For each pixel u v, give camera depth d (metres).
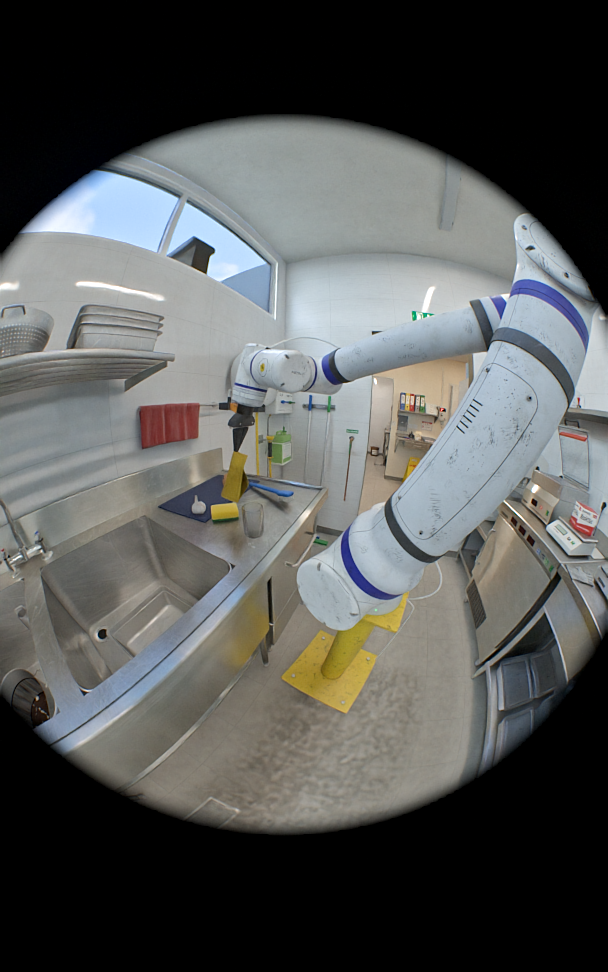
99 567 0.506
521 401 0.088
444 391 2.930
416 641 0.859
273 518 0.748
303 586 0.369
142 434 0.713
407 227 0.584
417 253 0.861
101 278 0.325
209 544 0.580
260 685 0.705
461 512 0.159
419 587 1.310
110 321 0.286
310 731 0.436
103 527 0.576
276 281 1.409
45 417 0.354
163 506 0.781
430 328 0.236
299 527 0.677
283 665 0.835
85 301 0.325
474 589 0.921
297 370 0.412
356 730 0.405
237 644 0.428
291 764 0.249
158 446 0.865
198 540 0.594
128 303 0.499
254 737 0.398
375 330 1.392
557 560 0.245
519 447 0.101
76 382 0.438
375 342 0.332
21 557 0.229
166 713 0.175
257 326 1.351
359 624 0.533
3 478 0.213
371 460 5.426
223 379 1.180
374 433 6.043
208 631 0.298
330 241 1.027
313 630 1.074
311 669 0.797
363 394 1.625
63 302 0.243
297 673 0.776
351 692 0.628
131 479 0.727
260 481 1.117
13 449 0.247
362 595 0.264
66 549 0.406
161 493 0.886
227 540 0.607
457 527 0.168
